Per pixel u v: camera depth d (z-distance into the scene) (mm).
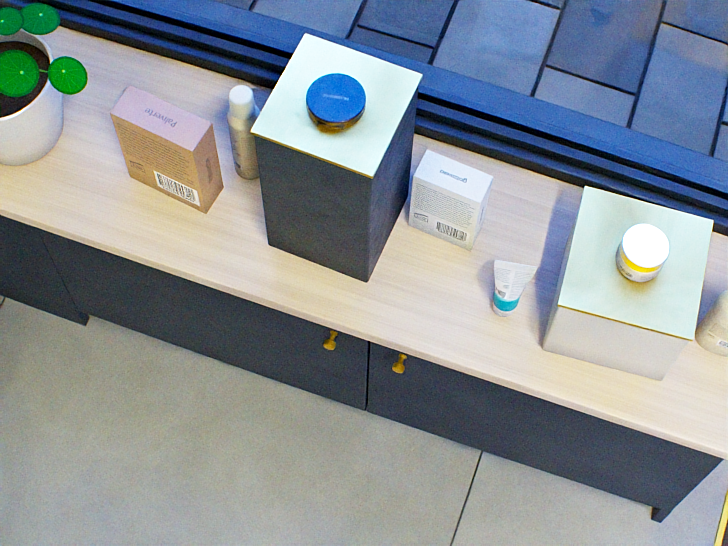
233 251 1616
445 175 1528
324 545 1923
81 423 1971
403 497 1967
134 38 1721
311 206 1464
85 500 1918
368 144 1353
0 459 1932
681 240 1495
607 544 1960
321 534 1930
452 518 1959
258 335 1788
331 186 1398
